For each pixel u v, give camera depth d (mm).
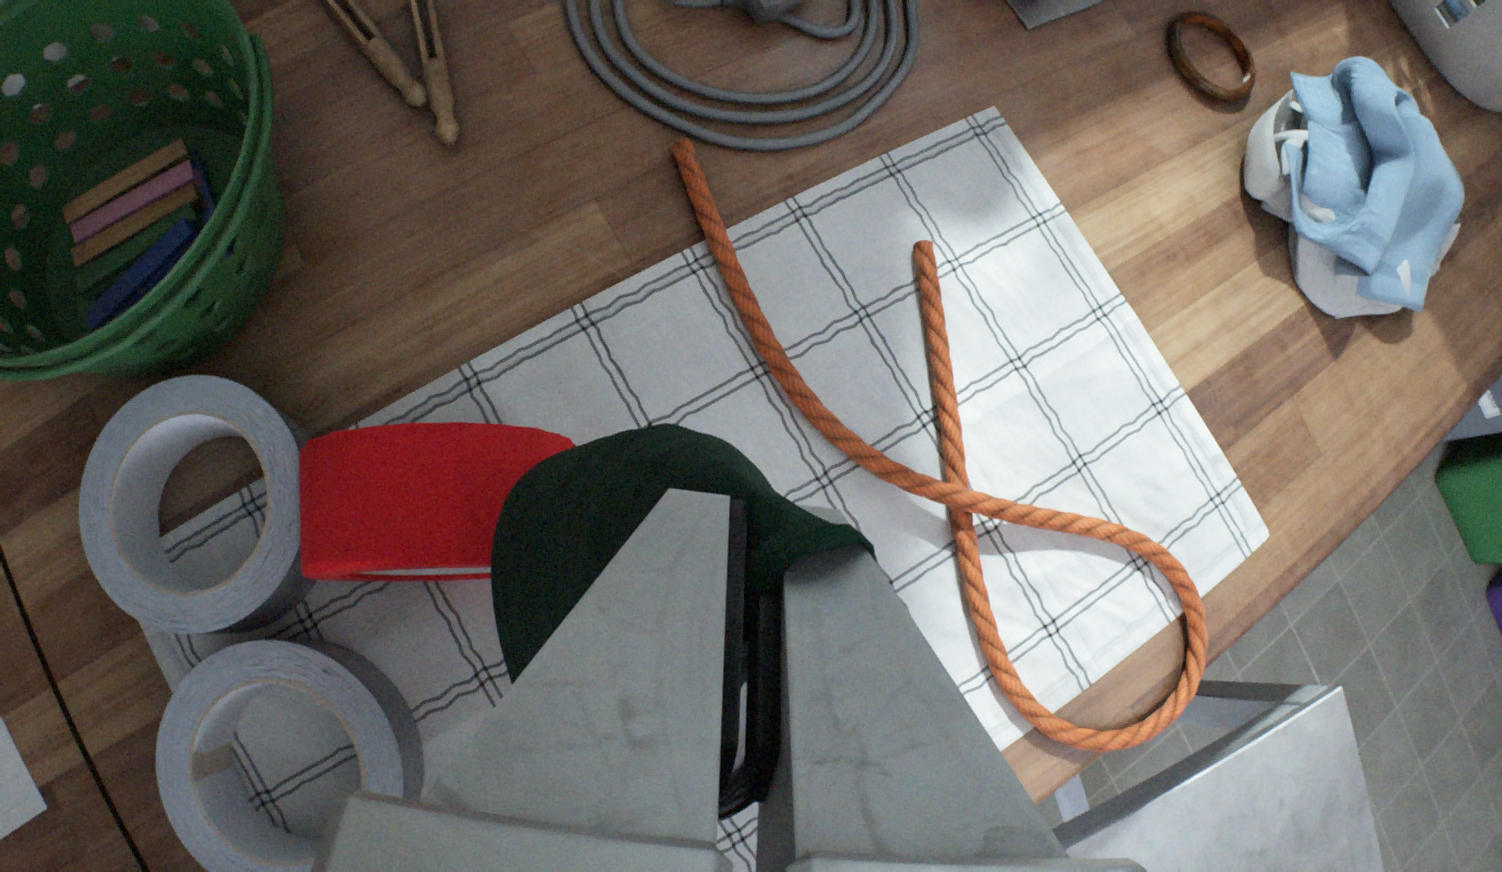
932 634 448
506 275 450
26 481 389
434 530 312
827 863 57
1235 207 531
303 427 420
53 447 395
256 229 373
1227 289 518
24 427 394
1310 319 525
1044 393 482
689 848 57
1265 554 488
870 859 58
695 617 82
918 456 463
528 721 68
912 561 453
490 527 321
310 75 454
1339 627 1499
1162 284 510
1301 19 582
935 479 445
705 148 480
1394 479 515
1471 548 1569
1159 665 465
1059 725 438
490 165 459
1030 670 452
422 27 457
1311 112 528
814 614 85
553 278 453
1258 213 534
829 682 77
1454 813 1473
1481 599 1574
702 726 70
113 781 371
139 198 397
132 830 368
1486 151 598
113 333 304
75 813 363
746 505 100
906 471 445
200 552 399
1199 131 539
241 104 400
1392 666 1505
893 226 487
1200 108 543
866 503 455
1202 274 516
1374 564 1538
